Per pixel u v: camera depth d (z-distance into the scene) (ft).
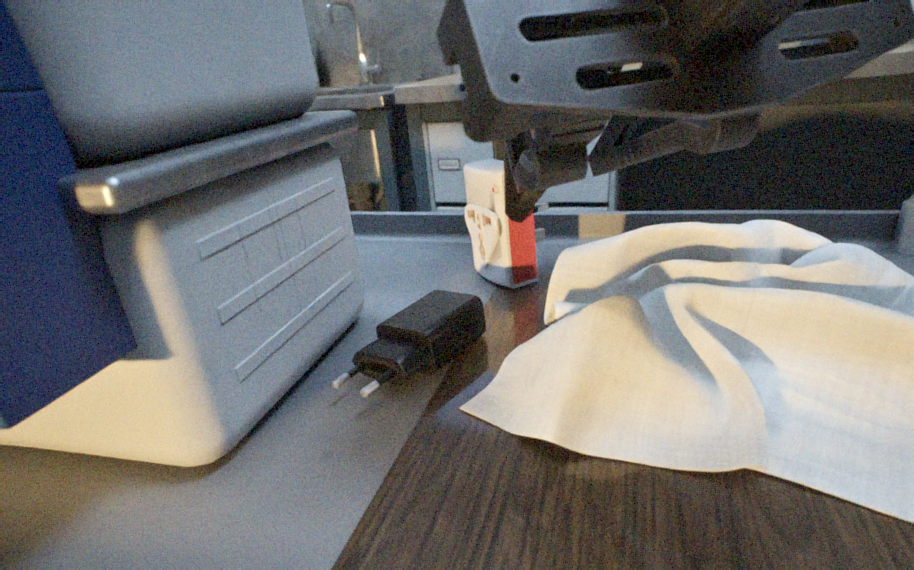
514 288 1.129
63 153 0.506
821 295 0.721
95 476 0.703
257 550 0.576
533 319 0.993
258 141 0.685
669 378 0.683
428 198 4.858
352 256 0.974
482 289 1.153
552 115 0.518
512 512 0.587
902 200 5.433
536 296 1.084
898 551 0.513
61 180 0.502
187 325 0.611
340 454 0.704
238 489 0.662
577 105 0.470
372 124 4.918
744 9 0.463
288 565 0.556
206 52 0.632
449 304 0.900
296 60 0.808
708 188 5.922
